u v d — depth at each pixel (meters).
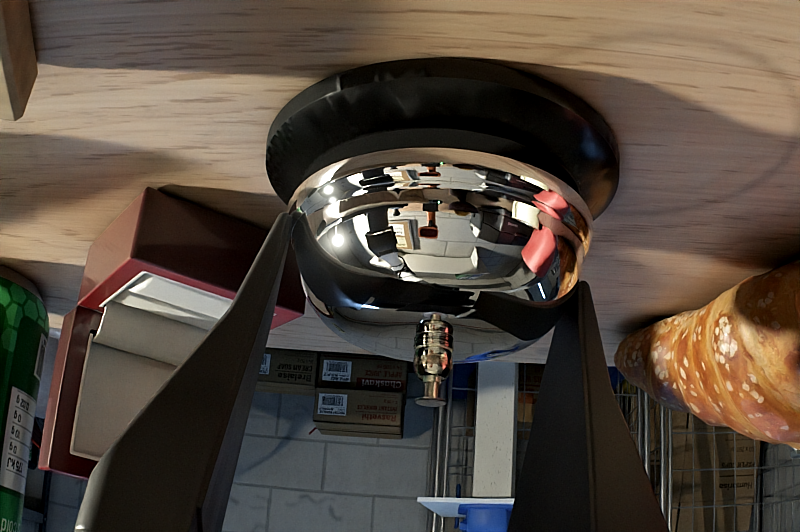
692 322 0.253
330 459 3.065
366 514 2.974
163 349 0.252
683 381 0.255
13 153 0.201
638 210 0.208
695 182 0.192
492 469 2.041
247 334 0.155
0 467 0.251
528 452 0.190
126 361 0.258
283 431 3.113
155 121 0.185
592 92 0.164
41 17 0.149
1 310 0.265
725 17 0.137
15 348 0.268
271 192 0.214
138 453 0.135
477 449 2.073
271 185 0.210
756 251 0.225
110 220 0.236
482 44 0.153
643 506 0.149
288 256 0.234
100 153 0.200
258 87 0.171
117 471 0.132
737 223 0.210
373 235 0.157
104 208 0.229
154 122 0.185
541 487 0.176
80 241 0.252
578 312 0.176
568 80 0.161
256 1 0.145
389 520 2.964
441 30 0.150
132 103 0.178
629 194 0.201
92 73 0.167
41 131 0.190
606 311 0.276
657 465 2.888
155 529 0.127
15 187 0.219
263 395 3.174
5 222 0.243
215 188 0.214
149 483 0.132
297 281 0.233
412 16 0.147
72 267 0.274
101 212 0.231
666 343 0.265
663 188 0.197
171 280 0.215
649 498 0.150
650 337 0.274
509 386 2.124
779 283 0.212
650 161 0.186
